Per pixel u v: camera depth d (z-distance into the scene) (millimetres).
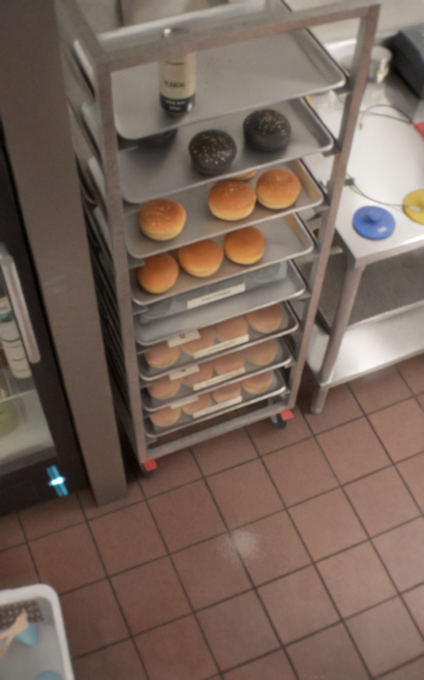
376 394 2781
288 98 1448
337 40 2290
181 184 1574
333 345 2367
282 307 2221
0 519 2491
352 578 2415
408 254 2820
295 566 2435
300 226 1931
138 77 1505
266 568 2430
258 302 2034
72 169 1344
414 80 2292
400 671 2257
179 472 2601
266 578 2412
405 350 2621
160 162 1607
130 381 2029
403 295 2718
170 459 2626
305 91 1494
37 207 1381
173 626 2322
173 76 1357
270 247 1920
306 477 2602
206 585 2395
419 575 2423
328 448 2662
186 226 1732
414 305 2678
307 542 2478
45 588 2106
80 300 1642
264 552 2458
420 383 2810
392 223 2005
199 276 1866
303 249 1918
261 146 1616
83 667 2245
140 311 1808
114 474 2373
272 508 2539
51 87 1188
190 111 1452
